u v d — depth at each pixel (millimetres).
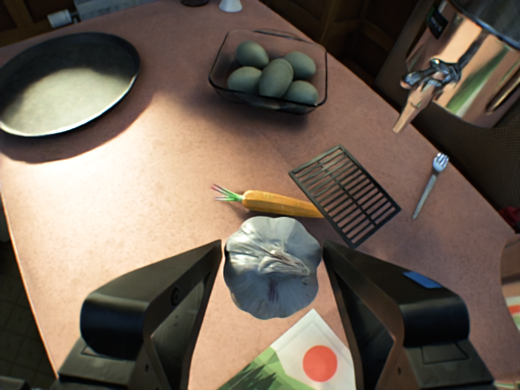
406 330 65
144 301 71
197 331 109
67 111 517
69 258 385
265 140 543
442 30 269
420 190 534
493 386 54
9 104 509
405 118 297
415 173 555
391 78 1000
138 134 514
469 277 453
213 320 375
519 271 249
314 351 367
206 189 475
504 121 296
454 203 530
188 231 434
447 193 540
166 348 96
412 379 58
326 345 373
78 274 376
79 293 363
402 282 82
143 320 67
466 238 493
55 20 860
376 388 79
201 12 763
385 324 75
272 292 122
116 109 539
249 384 337
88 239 404
